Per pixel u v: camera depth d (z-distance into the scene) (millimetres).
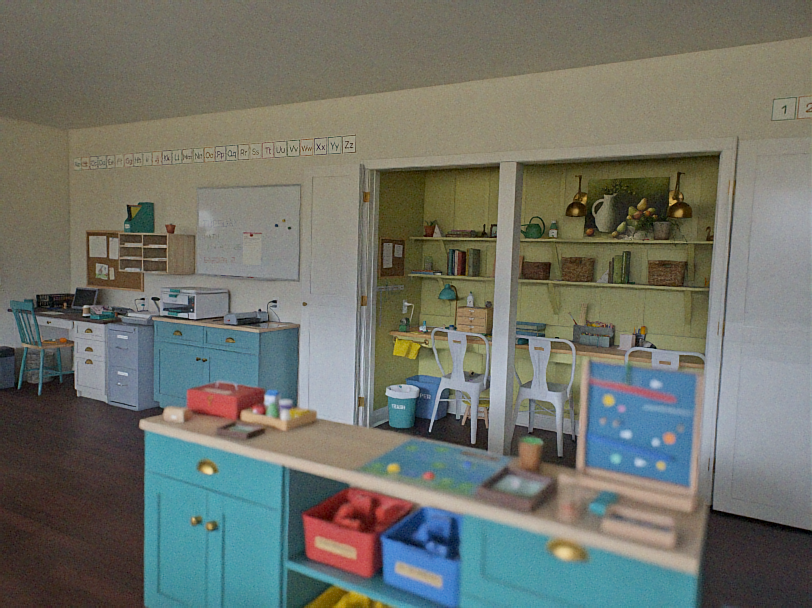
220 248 5388
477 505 1519
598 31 3171
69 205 6474
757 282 3272
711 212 4282
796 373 3209
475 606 1559
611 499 1528
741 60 3342
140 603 2384
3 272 5953
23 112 5633
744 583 2680
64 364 6479
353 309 4592
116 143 6038
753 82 3319
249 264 5224
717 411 3488
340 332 4675
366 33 3294
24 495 3369
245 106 5065
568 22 3062
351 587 1782
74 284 6510
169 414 2163
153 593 2203
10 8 3141
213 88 4533
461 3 2868
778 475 3274
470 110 4144
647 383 1633
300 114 4876
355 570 1840
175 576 2151
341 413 4711
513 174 4000
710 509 3462
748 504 3344
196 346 4920
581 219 4731
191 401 2285
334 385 4732
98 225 6252
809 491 3211
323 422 2200
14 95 4993
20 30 3458
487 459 1847
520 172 4072
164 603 2176
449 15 3014
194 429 2071
